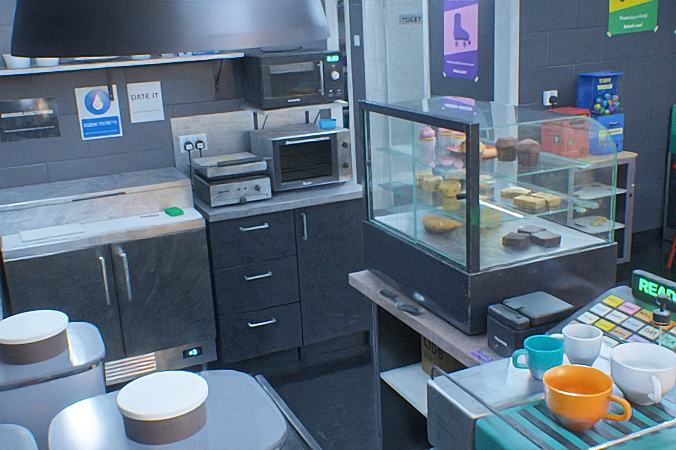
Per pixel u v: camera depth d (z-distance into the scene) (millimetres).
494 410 1094
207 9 404
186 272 3758
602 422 1103
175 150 4219
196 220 3718
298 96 4033
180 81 4149
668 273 5186
